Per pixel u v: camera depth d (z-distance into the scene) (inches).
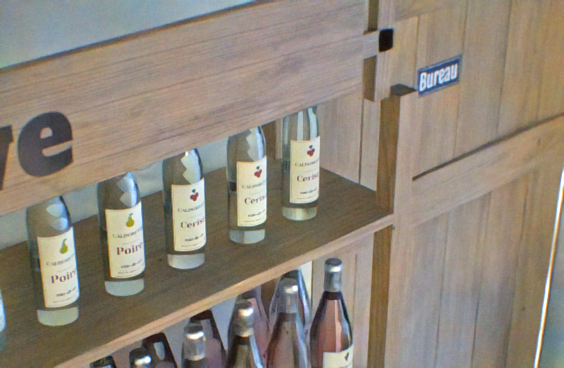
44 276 62.22
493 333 139.04
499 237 131.46
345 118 104.98
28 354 61.98
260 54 62.78
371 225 75.37
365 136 107.95
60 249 61.59
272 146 83.50
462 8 110.60
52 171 56.17
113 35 72.36
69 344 62.83
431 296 126.40
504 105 121.88
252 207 70.88
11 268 70.00
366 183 110.78
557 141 130.75
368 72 71.69
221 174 81.65
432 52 110.03
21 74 52.87
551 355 145.79
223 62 61.15
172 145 60.92
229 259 71.05
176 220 67.72
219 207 77.18
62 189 57.03
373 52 70.36
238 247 72.38
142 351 69.38
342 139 105.83
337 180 80.86
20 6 67.03
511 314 140.43
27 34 68.07
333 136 90.30
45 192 56.38
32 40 68.46
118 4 71.72
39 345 62.74
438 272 125.51
